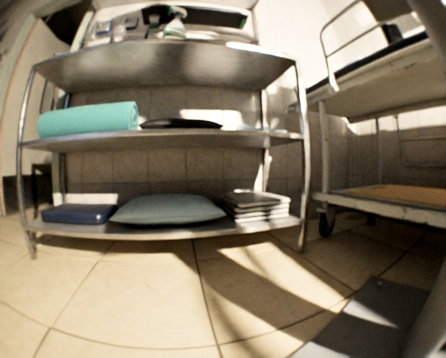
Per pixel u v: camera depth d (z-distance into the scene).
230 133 0.597
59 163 0.768
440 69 0.227
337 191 0.732
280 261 0.647
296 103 0.932
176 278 0.542
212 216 0.643
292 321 0.325
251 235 0.954
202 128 0.628
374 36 0.772
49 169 1.519
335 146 1.204
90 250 0.650
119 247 0.737
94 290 0.392
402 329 0.150
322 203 0.801
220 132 0.589
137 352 0.217
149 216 0.587
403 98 0.574
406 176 0.771
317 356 0.192
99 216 0.583
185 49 0.593
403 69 0.318
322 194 0.785
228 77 0.862
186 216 0.620
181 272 0.583
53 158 0.748
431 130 0.554
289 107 0.970
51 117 0.484
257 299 0.432
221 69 0.775
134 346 0.233
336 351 0.188
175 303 0.411
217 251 0.767
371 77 0.452
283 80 1.083
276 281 0.514
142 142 0.681
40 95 1.173
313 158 1.152
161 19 0.702
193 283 0.518
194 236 0.580
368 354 0.142
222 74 0.827
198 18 0.735
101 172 0.846
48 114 0.485
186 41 0.546
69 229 0.486
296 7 1.117
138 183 0.901
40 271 0.367
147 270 0.574
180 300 0.427
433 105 0.455
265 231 1.005
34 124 1.166
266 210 0.708
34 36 0.705
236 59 0.685
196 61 0.692
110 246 0.739
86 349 0.171
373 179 1.052
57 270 0.421
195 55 0.643
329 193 0.763
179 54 0.624
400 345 0.110
